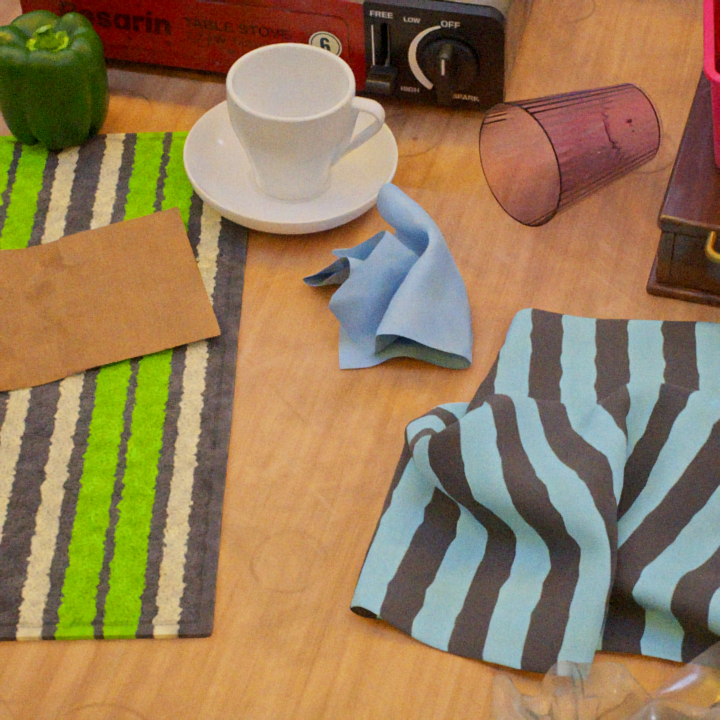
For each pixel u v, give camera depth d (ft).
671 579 2.920
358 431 3.327
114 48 4.110
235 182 3.793
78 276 3.610
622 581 2.950
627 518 3.073
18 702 2.925
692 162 3.526
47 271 3.647
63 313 3.545
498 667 2.939
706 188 3.467
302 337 3.511
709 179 3.486
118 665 2.970
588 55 4.145
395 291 3.459
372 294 3.411
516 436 3.090
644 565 2.967
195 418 3.347
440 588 3.043
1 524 3.180
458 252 3.673
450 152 3.908
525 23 4.101
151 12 3.995
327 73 3.733
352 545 3.134
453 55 3.812
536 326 3.446
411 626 2.983
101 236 3.687
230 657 2.973
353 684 2.926
